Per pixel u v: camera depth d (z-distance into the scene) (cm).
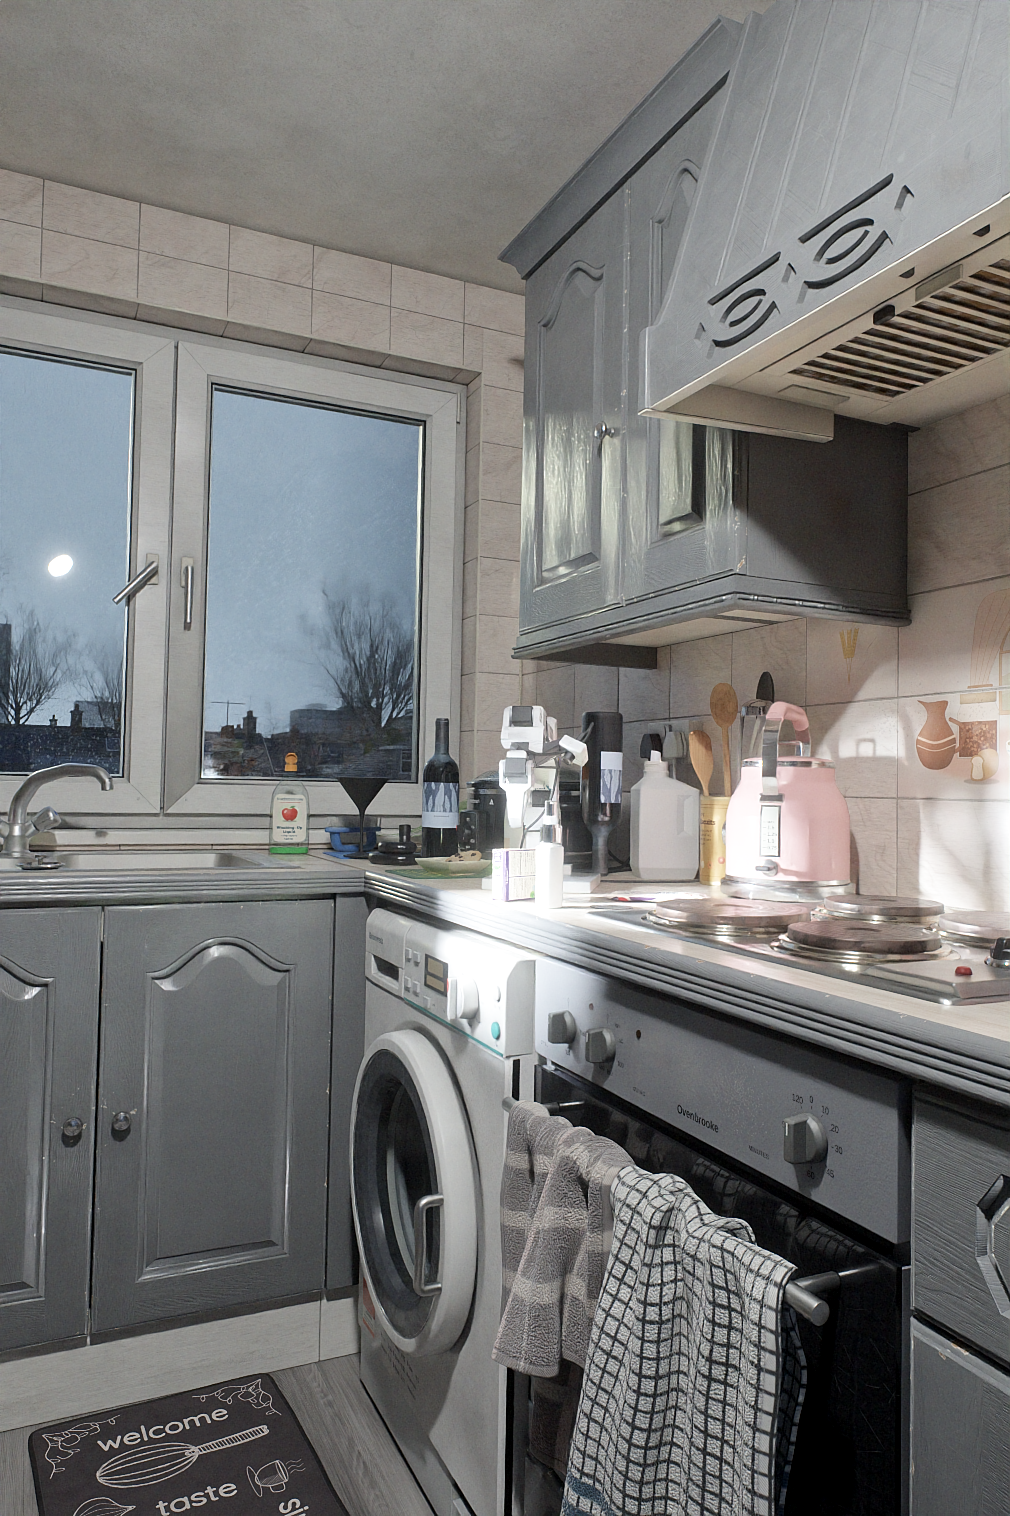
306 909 188.5
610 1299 95.1
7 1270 166.6
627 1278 95.0
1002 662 139.7
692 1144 102.7
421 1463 155.0
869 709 161.5
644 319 164.9
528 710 144.0
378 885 183.6
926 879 150.3
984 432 143.5
